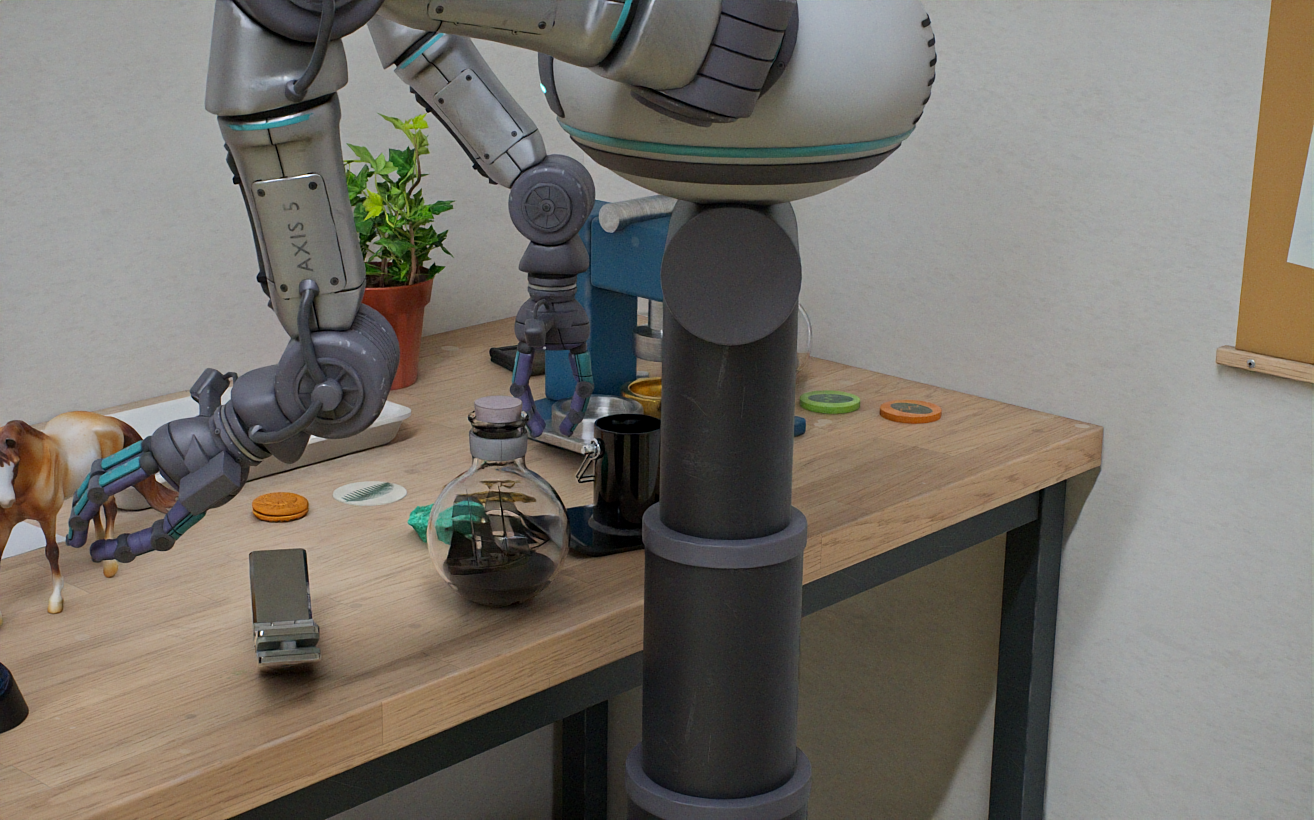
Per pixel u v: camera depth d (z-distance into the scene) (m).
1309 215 1.826
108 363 2.014
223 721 1.356
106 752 1.312
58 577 1.529
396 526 1.712
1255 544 1.939
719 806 1.465
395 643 1.481
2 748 1.316
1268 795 1.984
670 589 1.446
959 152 2.073
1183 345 1.948
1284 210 1.842
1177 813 2.056
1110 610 2.061
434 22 1.103
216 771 1.298
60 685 1.406
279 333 2.156
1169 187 1.926
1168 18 1.894
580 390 1.638
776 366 1.408
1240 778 2.000
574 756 2.564
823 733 2.352
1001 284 2.071
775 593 1.444
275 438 1.132
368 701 1.388
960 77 2.056
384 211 2.043
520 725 1.546
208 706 1.377
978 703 2.194
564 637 1.508
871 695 2.292
